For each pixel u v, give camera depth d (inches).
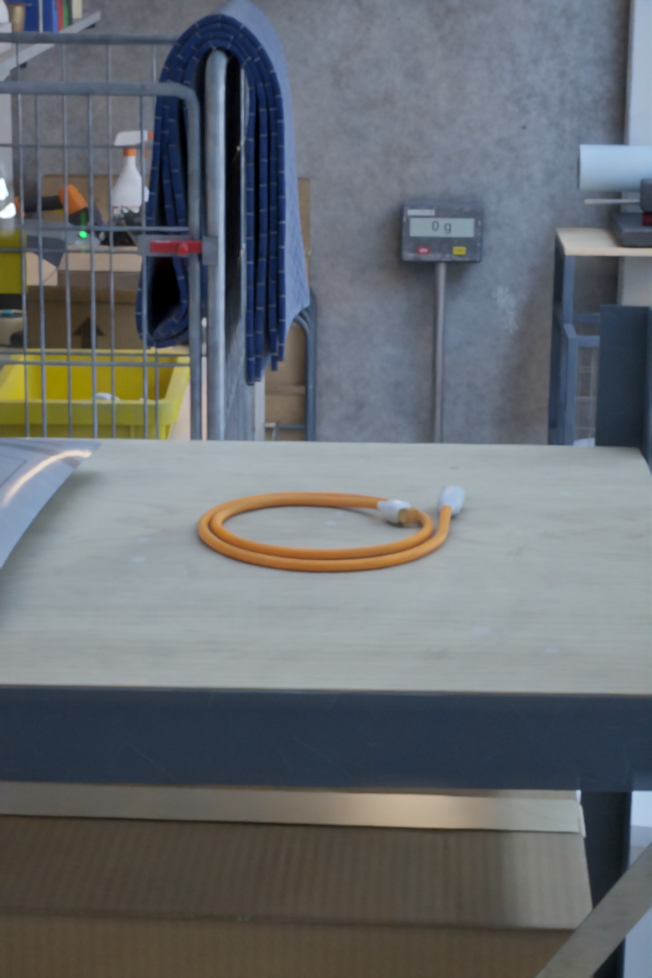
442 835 54.00
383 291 253.96
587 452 62.40
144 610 48.75
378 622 48.15
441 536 53.61
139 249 105.12
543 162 249.94
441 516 54.85
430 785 44.72
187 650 46.30
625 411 62.91
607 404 62.87
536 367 255.95
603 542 54.07
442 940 49.64
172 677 44.75
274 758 44.62
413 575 51.38
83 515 55.80
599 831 66.20
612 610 49.11
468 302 254.14
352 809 55.28
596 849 66.35
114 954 50.12
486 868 52.24
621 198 250.84
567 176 250.30
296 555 52.39
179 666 45.37
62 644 46.57
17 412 138.39
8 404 138.25
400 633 47.48
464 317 254.59
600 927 45.66
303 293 123.64
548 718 44.32
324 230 252.27
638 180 239.61
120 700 44.35
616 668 45.55
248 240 108.48
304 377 240.15
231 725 44.45
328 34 246.68
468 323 254.76
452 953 49.71
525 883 51.48
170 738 44.54
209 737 44.53
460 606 49.26
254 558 51.90
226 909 50.02
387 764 44.62
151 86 103.54
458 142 249.51
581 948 45.78
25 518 52.15
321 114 248.94
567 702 44.22
